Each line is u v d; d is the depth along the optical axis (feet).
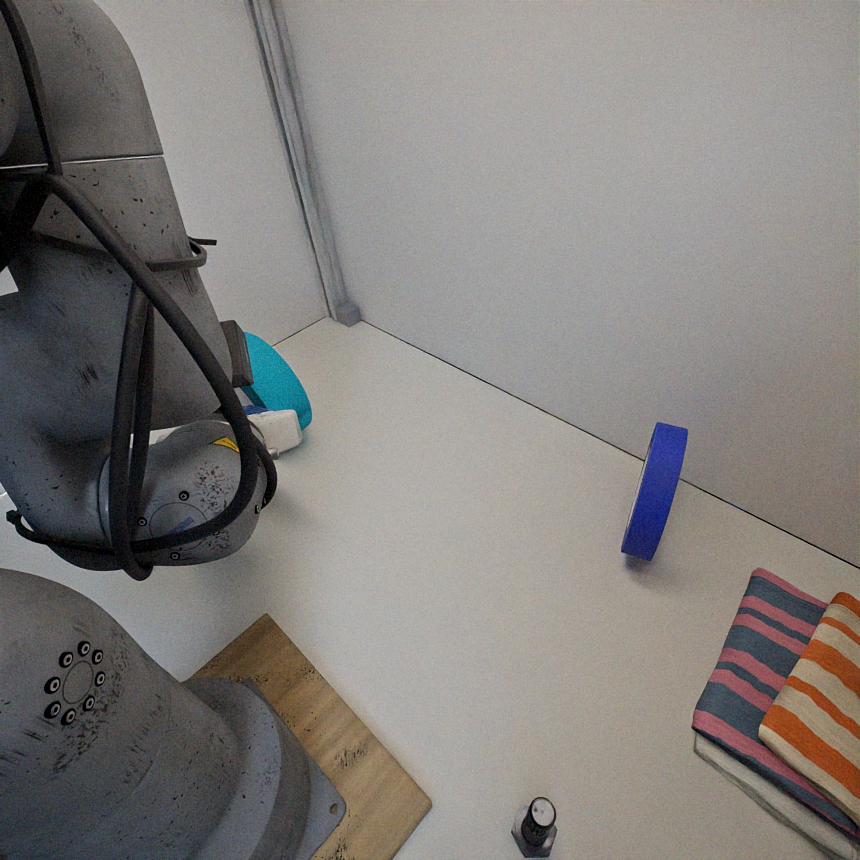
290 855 1.033
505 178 1.587
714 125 1.135
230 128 1.972
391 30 1.574
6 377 0.765
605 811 1.126
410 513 1.749
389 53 1.627
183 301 0.823
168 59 1.733
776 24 0.976
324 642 1.446
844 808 1.036
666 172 1.257
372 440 2.020
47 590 0.590
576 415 1.956
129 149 0.708
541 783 1.171
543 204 1.545
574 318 1.704
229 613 1.531
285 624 1.493
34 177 0.583
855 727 1.136
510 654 1.384
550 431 1.984
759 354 1.347
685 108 1.155
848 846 1.014
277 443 1.402
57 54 0.601
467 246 1.859
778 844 1.066
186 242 0.841
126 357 0.713
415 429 2.048
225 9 1.789
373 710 1.308
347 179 2.119
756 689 1.220
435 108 1.622
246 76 1.932
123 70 0.691
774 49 0.998
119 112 0.689
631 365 1.650
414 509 1.760
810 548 1.546
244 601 1.556
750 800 1.121
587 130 1.332
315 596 1.551
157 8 1.652
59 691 0.542
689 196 1.251
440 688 1.335
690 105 1.145
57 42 0.599
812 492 1.460
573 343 1.767
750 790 1.125
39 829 0.586
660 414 1.678
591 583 1.516
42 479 0.861
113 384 0.800
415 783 1.147
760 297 1.267
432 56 1.526
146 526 0.935
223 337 0.936
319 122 2.042
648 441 1.778
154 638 1.492
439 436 2.009
